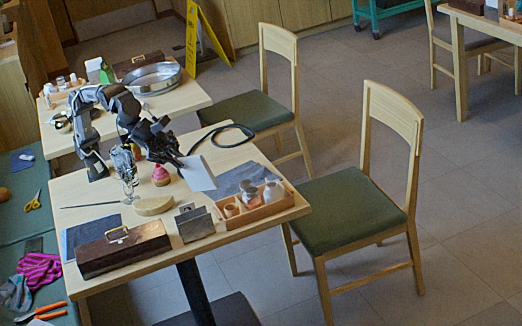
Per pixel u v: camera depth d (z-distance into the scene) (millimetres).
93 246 1761
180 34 6121
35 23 5355
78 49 6359
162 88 2832
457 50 3368
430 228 2811
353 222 2221
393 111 2277
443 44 3739
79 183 2239
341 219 2249
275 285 2662
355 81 4379
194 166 1760
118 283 1728
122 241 1759
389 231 2244
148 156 1714
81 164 3997
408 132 2184
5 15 4100
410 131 2162
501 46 3587
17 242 2499
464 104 3556
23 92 3550
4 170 3095
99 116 2758
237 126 2398
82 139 2146
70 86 3082
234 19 5006
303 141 3222
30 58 4523
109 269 1739
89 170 2222
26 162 3120
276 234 2980
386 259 2682
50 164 3117
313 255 2154
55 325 1992
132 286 2818
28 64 4129
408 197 2207
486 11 2981
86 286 1703
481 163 3198
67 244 1895
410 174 2167
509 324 2227
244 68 4975
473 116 3650
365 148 2499
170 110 2669
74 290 1696
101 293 2808
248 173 2081
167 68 3047
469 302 2366
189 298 2289
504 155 3225
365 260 2701
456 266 2559
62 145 2558
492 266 2516
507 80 3995
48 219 2593
